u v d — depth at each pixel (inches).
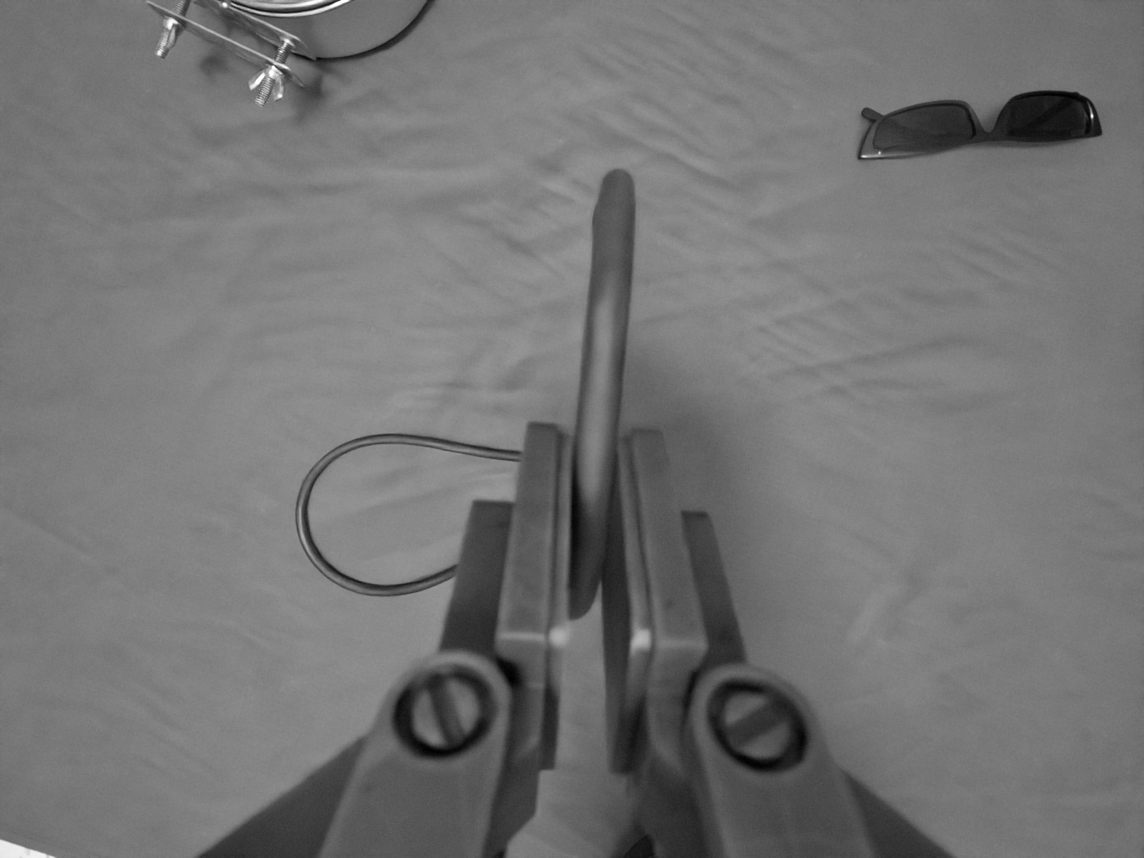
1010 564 15.10
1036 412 15.01
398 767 2.00
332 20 13.52
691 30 15.09
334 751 15.72
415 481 15.52
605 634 3.59
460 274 15.38
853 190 15.04
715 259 15.18
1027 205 14.92
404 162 15.37
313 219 15.47
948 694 15.20
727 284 15.18
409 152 15.36
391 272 15.43
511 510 3.37
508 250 15.33
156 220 15.60
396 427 15.51
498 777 2.02
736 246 15.15
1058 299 14.94
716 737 2.23
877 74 14.97
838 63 14.99
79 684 15.90
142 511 15.75
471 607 2.81
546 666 2.51
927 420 15.09
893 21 14.93
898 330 15.07
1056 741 15.14
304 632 15.68
